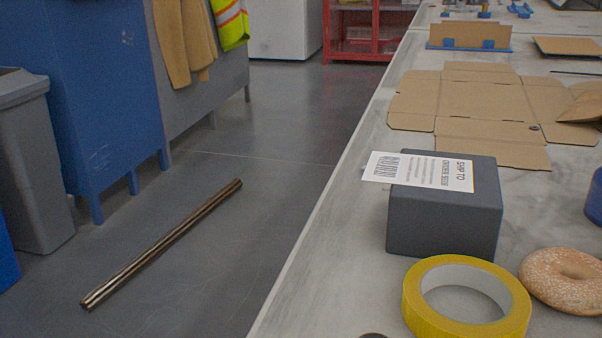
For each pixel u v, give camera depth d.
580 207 0.573
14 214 1.864
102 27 2.004
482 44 1.330
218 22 2.913
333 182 0.652
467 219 0.456
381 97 0.978
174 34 2.461
